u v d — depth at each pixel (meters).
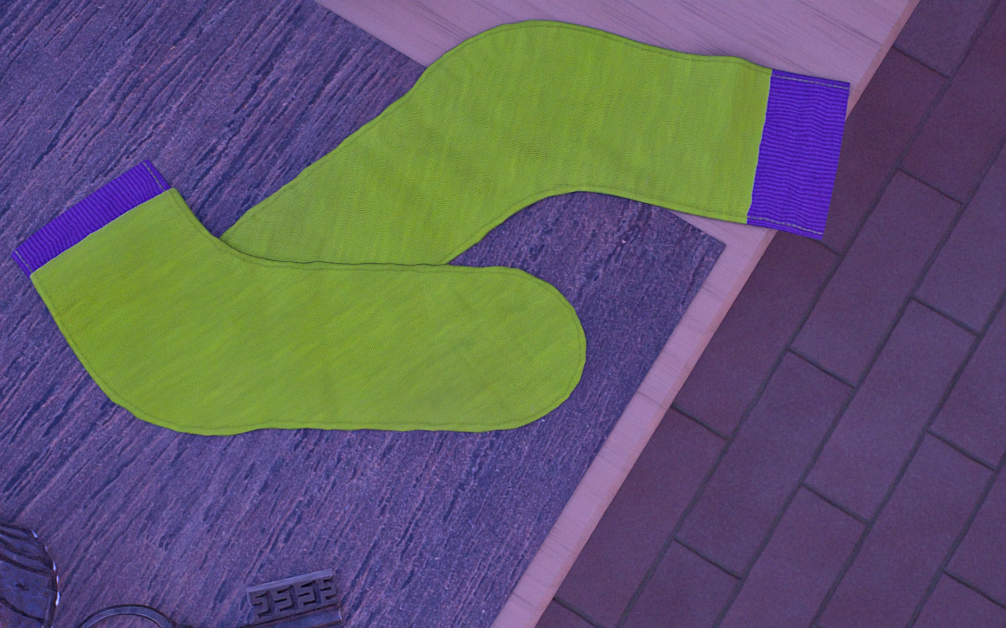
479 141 0.820
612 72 0.829
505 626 0.772
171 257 0.799
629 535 1.521
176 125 0.824
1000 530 1.522
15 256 0.807
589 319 0.803
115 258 0.794
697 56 0.829
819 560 1.516
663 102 0.825
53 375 0.797
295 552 0.778
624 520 1.523
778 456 1.536
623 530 1.522
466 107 0.823
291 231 0.810
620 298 0.805
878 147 1.601
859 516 1.524
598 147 0.820
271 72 0.830
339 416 0.790
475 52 0.831
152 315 0.800
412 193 0.814
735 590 1.510
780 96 0.826
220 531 0.781
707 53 0.833
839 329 1.562
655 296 0.805
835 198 1.590
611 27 0.836
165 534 0.780
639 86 0.827
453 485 0.785
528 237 0.812
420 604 0.773
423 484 0.785
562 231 0.812
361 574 0.776
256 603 0.765
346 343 0.796
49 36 0.834
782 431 1.541
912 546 1.519
